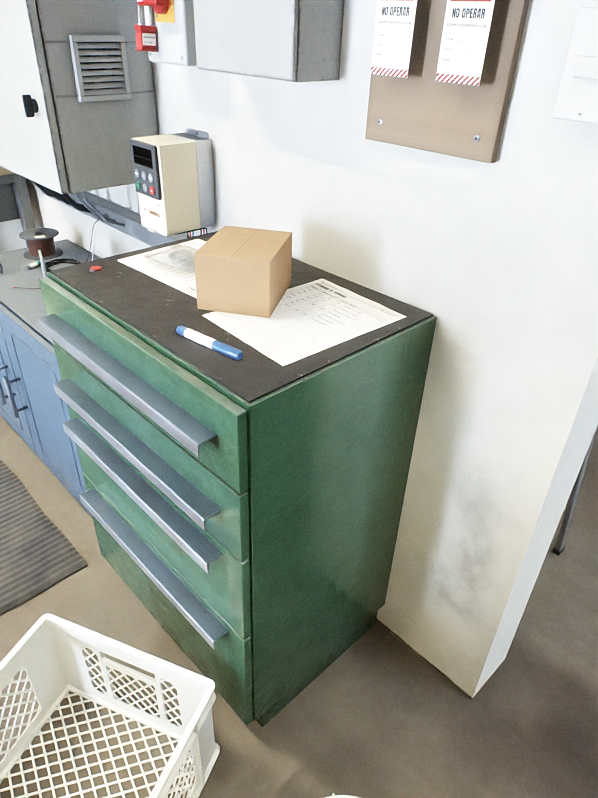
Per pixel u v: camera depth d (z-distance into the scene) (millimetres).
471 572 1195
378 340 930
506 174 842
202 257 949
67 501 1843
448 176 910
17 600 1524
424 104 876
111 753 1218
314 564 1094
